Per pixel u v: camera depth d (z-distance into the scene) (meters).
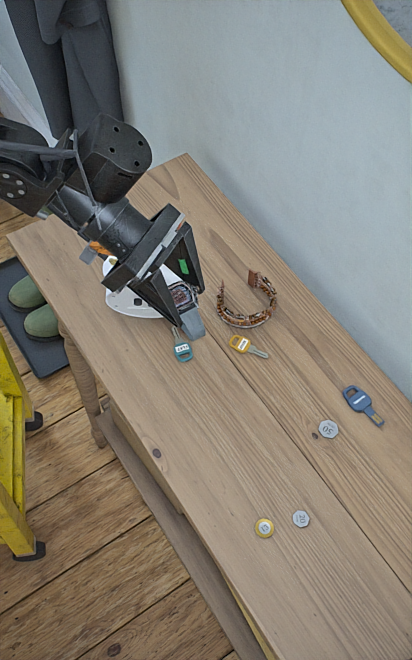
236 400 1.002
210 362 1.034
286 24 0.896
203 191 1.209
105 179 0.729
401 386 1.066
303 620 0.852
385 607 0.861
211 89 1.140
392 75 0.778
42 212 0.777
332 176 0.961
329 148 0.937
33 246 1.145
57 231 1.161
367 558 0.890
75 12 1.301
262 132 1.065
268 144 1.066
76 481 1.770
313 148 0.969
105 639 1.586
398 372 1.054
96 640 1.584
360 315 1.070
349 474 0.946
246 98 1.060
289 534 0.904
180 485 0.936
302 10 0.858
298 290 1.102
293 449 0.963
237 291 1.100
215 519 0.913
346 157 0.915
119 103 1.474
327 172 0.967
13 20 1.404
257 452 0.961
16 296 1.994
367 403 0.993
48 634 1.591
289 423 0.983
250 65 1.009
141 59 1.319
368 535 0.904
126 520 1.718
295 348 1.047
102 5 1.310
